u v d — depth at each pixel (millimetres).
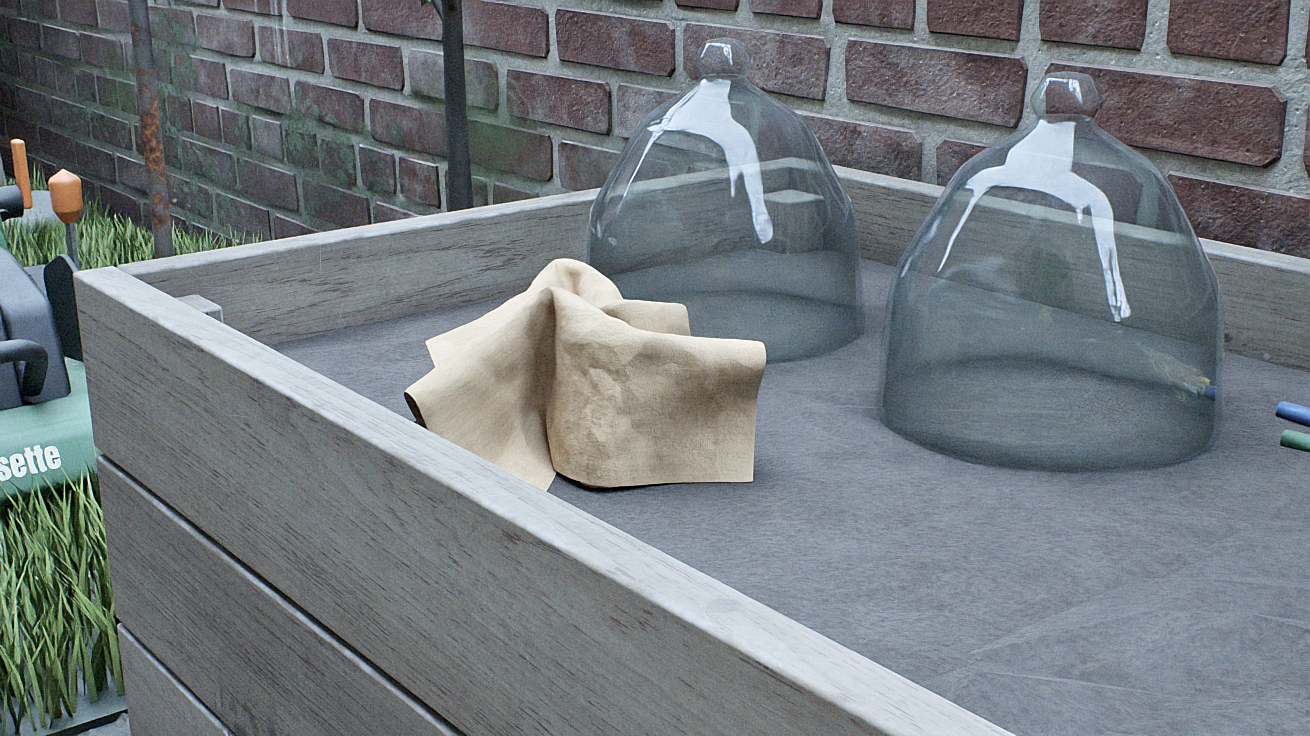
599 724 654
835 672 547
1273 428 979
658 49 1654
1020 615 741
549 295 914
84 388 1749
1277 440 959
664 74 1655
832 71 1465
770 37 1517
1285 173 1128
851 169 1427
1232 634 687
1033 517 844
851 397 1031
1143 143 1211
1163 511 853
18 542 1536
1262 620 689
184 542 1019
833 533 829
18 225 2785
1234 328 1122
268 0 2364
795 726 550
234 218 2630
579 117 1791
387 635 801
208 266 1124
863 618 736
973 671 692
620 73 1721
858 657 557
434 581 748
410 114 2095
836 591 763
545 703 687
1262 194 1142
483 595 712
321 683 883
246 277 1144
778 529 836
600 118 1760
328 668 871
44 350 1620
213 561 983
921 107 1383
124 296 1030
